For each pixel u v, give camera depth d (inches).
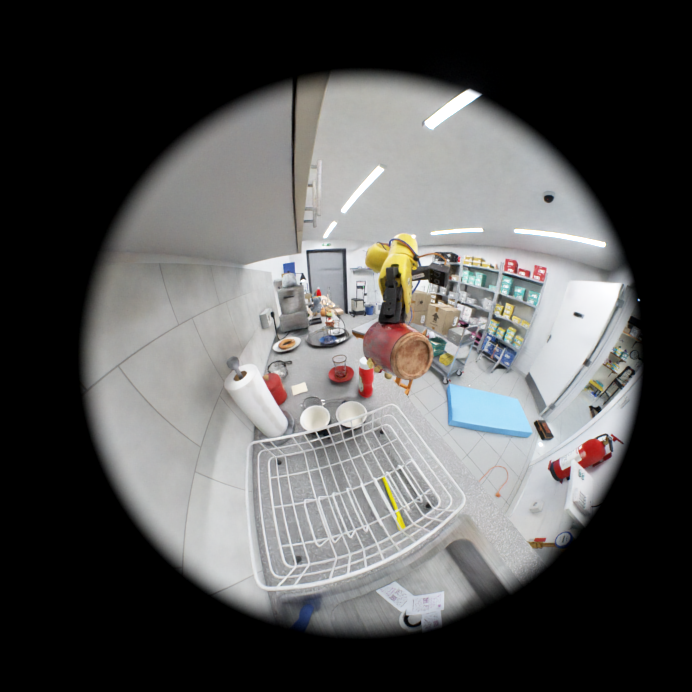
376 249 12.79
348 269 149.62
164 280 3.10
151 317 2.56
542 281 34.14
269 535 4.51
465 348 103.77
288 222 7.42
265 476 9.54
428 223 64.67
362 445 14.08
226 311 12.82
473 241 70.78
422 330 40.71
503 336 74.61
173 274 3.79
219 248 6.98
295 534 5.26
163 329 3.60
